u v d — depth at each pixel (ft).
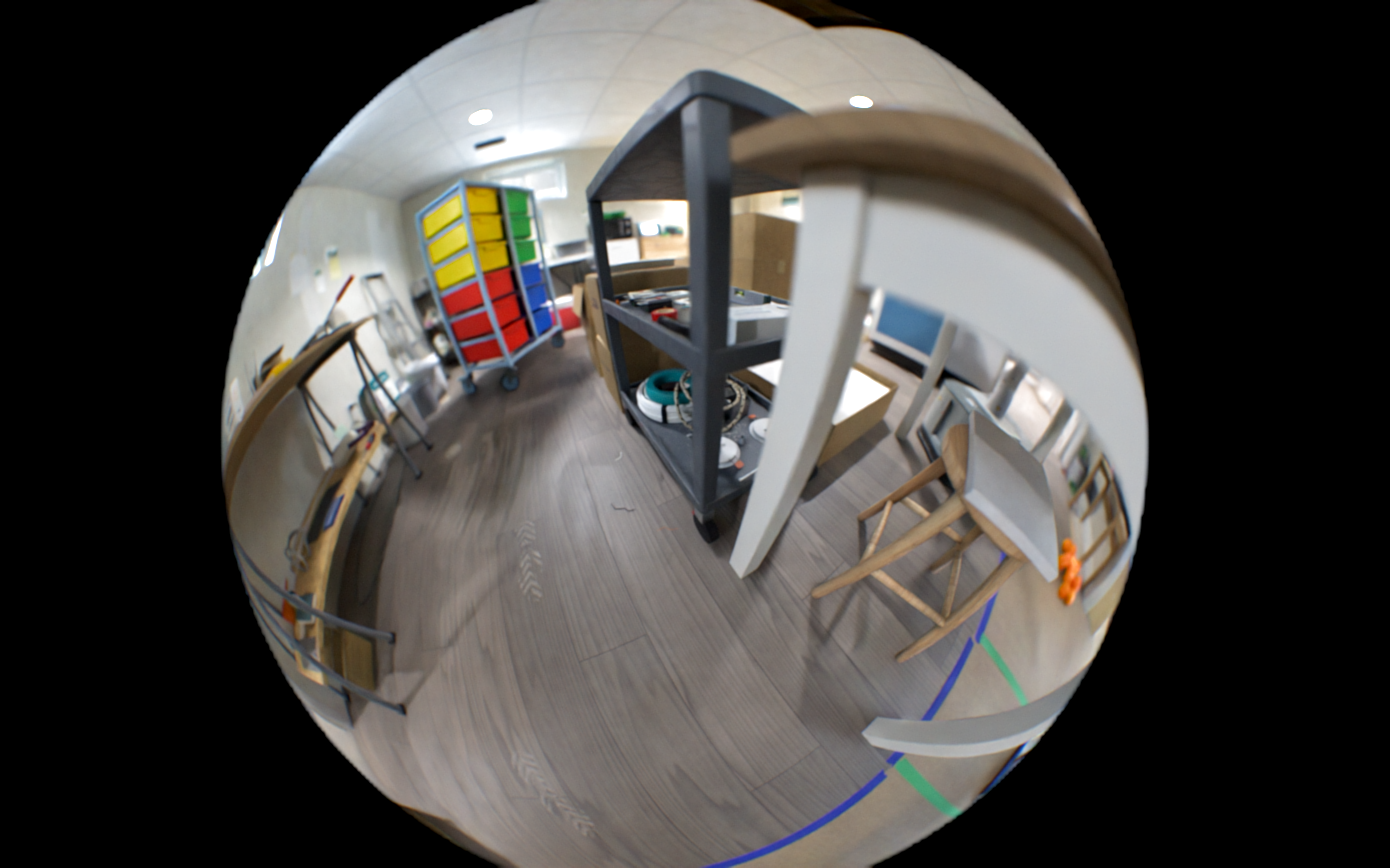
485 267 3.087
